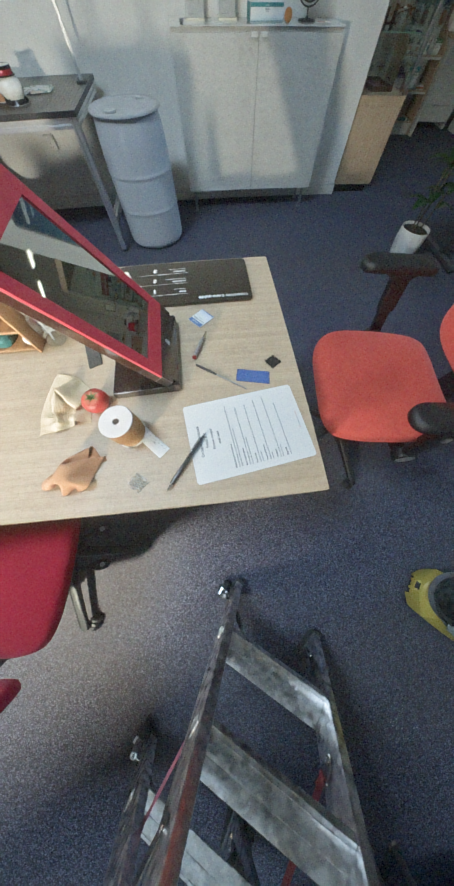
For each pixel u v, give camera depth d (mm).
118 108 1260
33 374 539
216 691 511
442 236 2032
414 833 712
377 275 1795
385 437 691
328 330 1559
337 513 1112
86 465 438
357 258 1876
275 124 1644
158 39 1410
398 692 854
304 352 1483
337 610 959
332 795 475
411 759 781
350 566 1024
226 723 820
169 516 1103
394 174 2503
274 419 496
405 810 732
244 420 495
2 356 560
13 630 557
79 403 494
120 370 517
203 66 1379
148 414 500
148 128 1296
